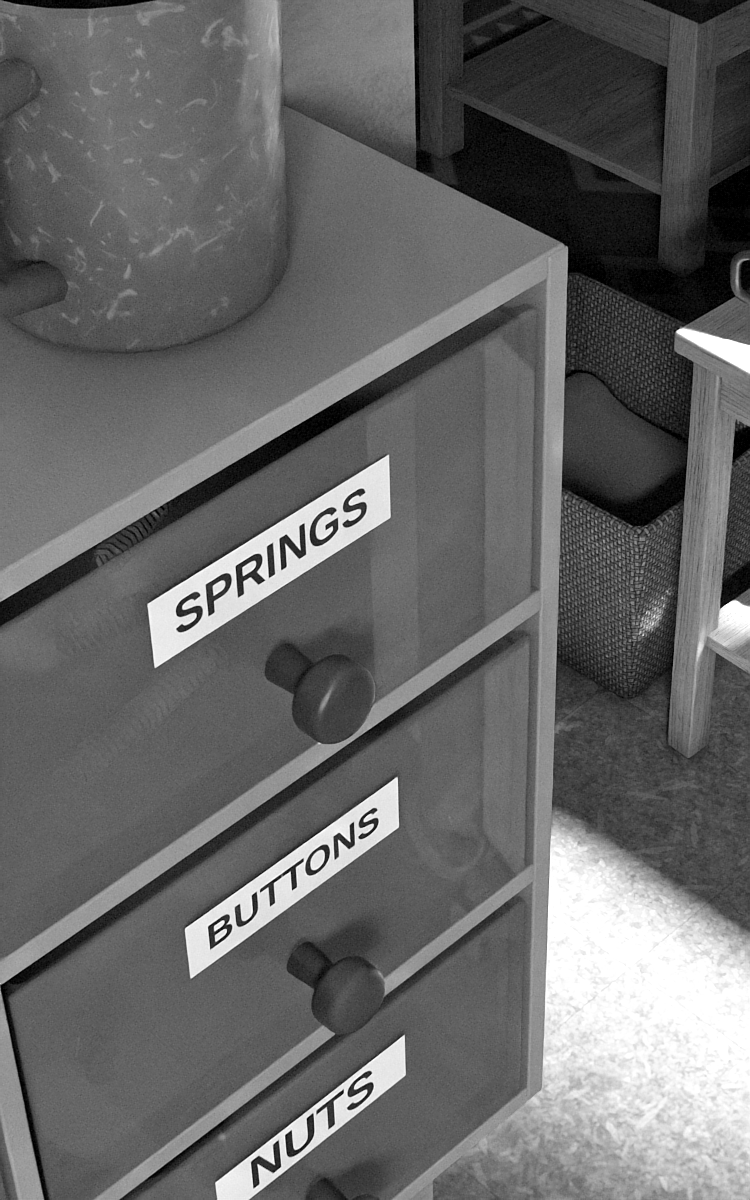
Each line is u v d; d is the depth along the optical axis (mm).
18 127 551
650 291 3463
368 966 676
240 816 637
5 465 558
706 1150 2327
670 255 3482
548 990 2488
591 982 2495
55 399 577
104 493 549
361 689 604
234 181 569
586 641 2804
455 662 678
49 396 578
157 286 575
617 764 2739
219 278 582
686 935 2540
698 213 3437
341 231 631
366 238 629
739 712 2799
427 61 3672
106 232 563
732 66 3710
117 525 549
